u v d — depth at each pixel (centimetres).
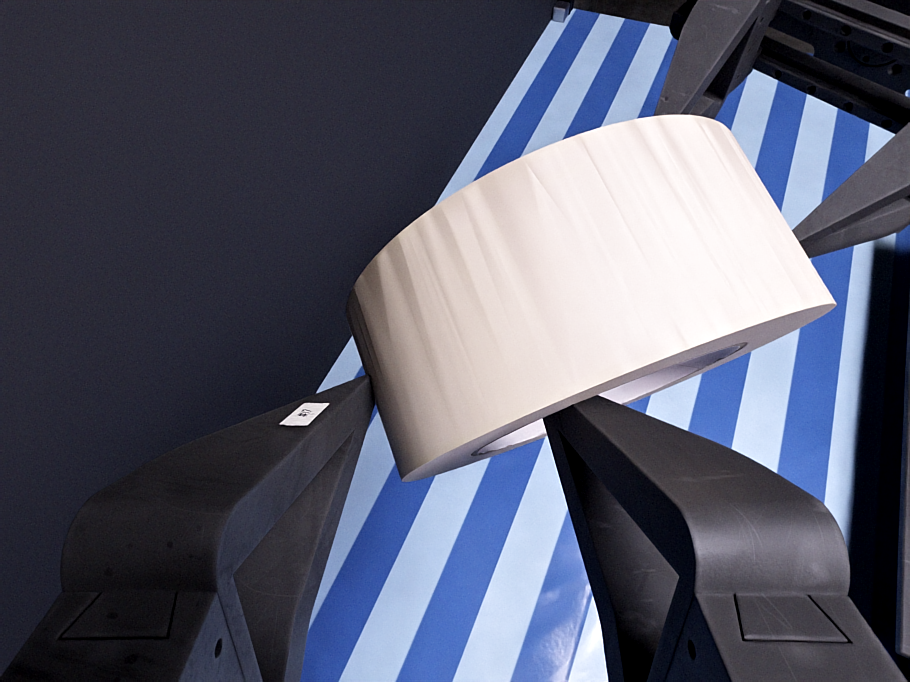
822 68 21.9
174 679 6.0
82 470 27.1
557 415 13.0
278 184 33.4
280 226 35.0
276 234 34.9
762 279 10.6
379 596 39.3
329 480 11.9
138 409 29.1
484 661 37.0
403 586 39.6
